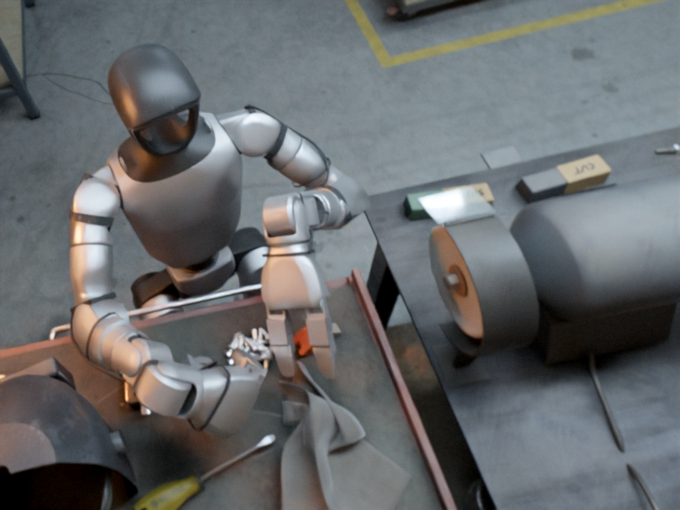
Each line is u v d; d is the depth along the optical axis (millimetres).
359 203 908
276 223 801
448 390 865
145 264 2062
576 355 840
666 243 690
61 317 2010
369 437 807
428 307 939
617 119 2013
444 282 789
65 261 2135
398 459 786
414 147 2112
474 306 755
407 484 768
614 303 707
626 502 750
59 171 2384
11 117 2619
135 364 713
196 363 777
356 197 910
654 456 772
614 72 2123
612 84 2096
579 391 831
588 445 793
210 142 909
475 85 2213
